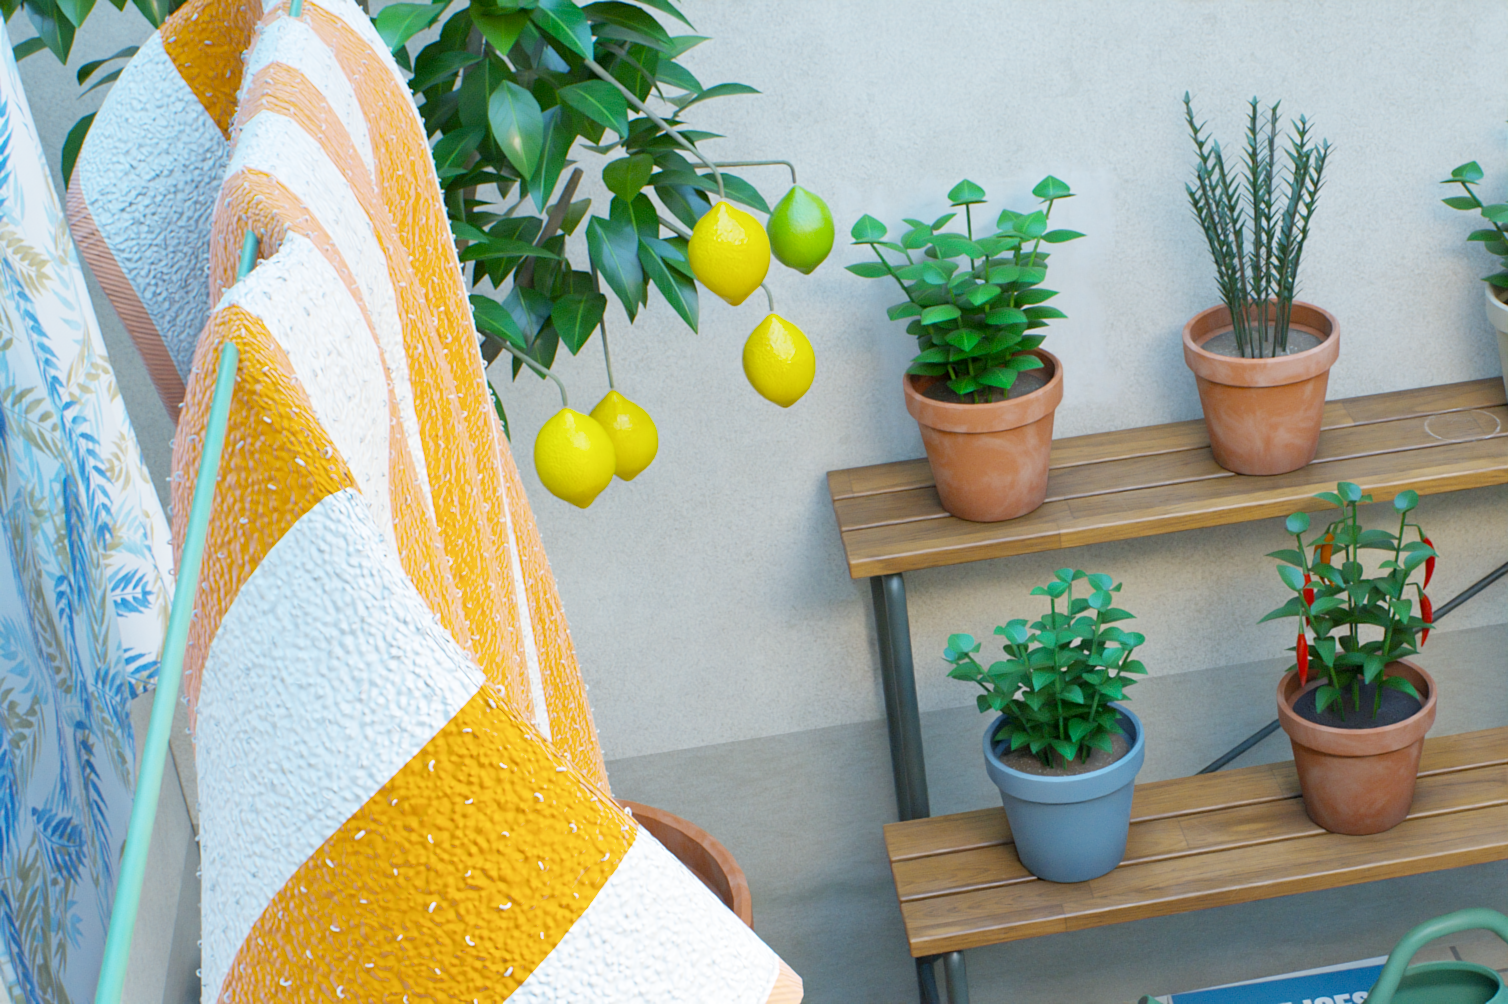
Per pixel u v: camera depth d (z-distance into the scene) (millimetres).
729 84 2075
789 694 2828
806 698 2834
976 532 2559
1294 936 3114
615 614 2743
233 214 764
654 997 720
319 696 686
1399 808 2584
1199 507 2574
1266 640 2906
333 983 699
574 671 1177
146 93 1011
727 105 2503
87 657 1185
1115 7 2526
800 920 2973
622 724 2808
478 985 699
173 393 1059
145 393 2535
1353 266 2705
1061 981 3083
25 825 1024
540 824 701
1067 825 2503
